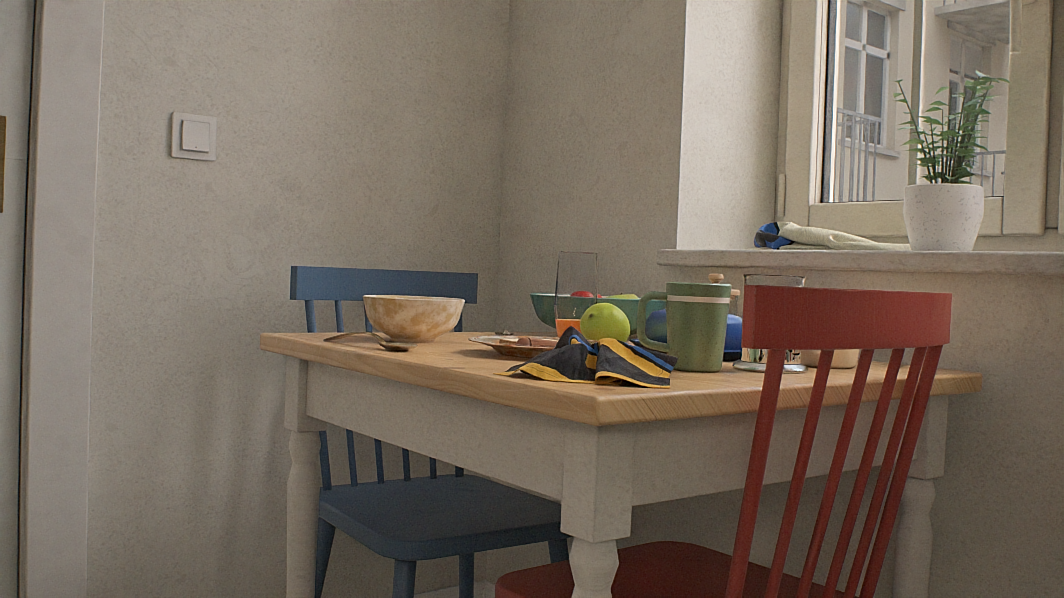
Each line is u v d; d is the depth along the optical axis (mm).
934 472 1226
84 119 1596
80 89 1590
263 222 1822
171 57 1701
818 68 1798
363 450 1974
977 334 1277
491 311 2157
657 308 1577
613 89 1869
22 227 1566
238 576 1819
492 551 2160
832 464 997
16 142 1554
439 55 2044
